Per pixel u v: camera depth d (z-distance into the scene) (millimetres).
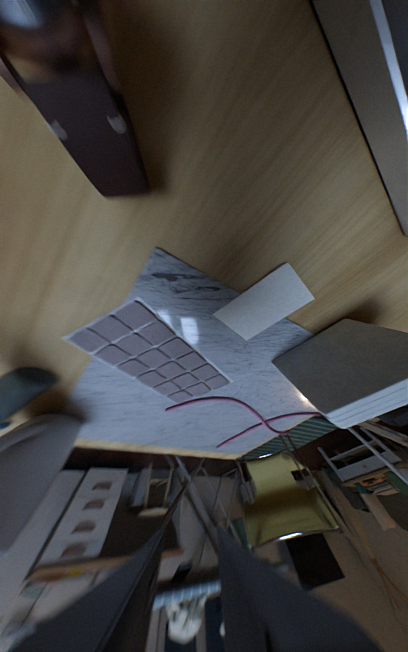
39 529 1195
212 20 60
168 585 644
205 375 161
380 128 75
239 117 74
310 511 807
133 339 127
